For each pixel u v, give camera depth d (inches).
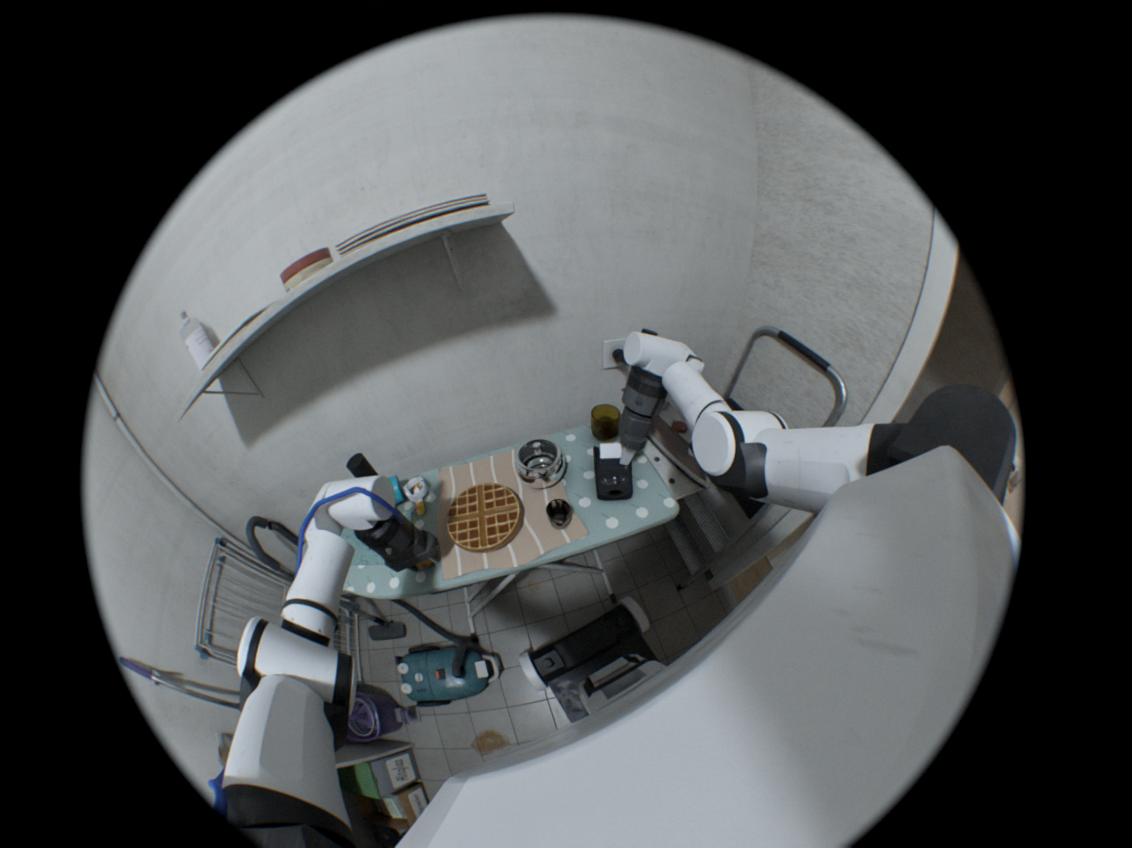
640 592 50.17
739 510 36.62
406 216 7.52
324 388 18.47
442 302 17.39
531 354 23.70
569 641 39.53
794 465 7.17
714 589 46.88
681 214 14.25
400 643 46.39
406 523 16.46
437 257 14.32
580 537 22.03
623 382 29.18
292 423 19.12
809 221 8.11
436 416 25.75
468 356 21.98
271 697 3.07
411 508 25.62
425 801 21.96
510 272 17.08
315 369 16.73
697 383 13.83
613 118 6.31
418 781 25.91
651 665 15.88
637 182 11.75
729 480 10.29
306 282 7.31
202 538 17.12
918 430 2.06
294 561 35.86
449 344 20.48
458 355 21.58
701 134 6.33
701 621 44.26
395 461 28.24
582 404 30.22
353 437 23.74
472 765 29.98
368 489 11.88
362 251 7.71
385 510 13.09
